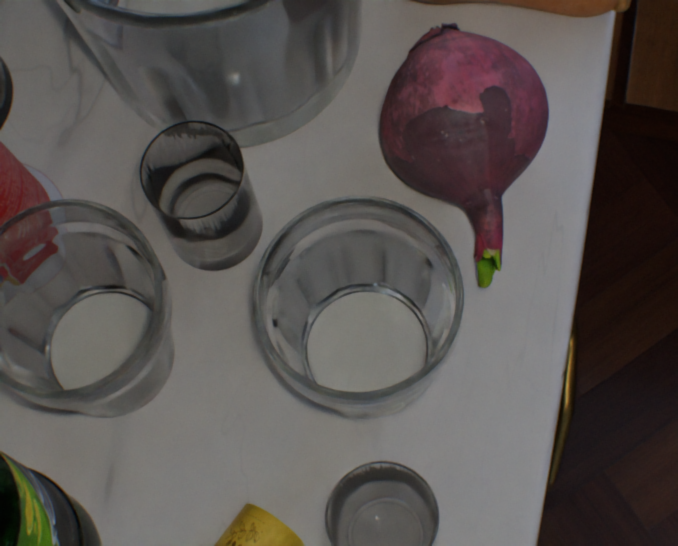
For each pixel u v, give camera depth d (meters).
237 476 0.596
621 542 1.362
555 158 0.631
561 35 0.649
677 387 1.405
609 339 1.423
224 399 0.606
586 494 1.378
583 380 1.412
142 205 0.635
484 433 0.596
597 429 1.397
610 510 1.372
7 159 0.567
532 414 0.597
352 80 0.647
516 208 0.625
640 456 1.386
